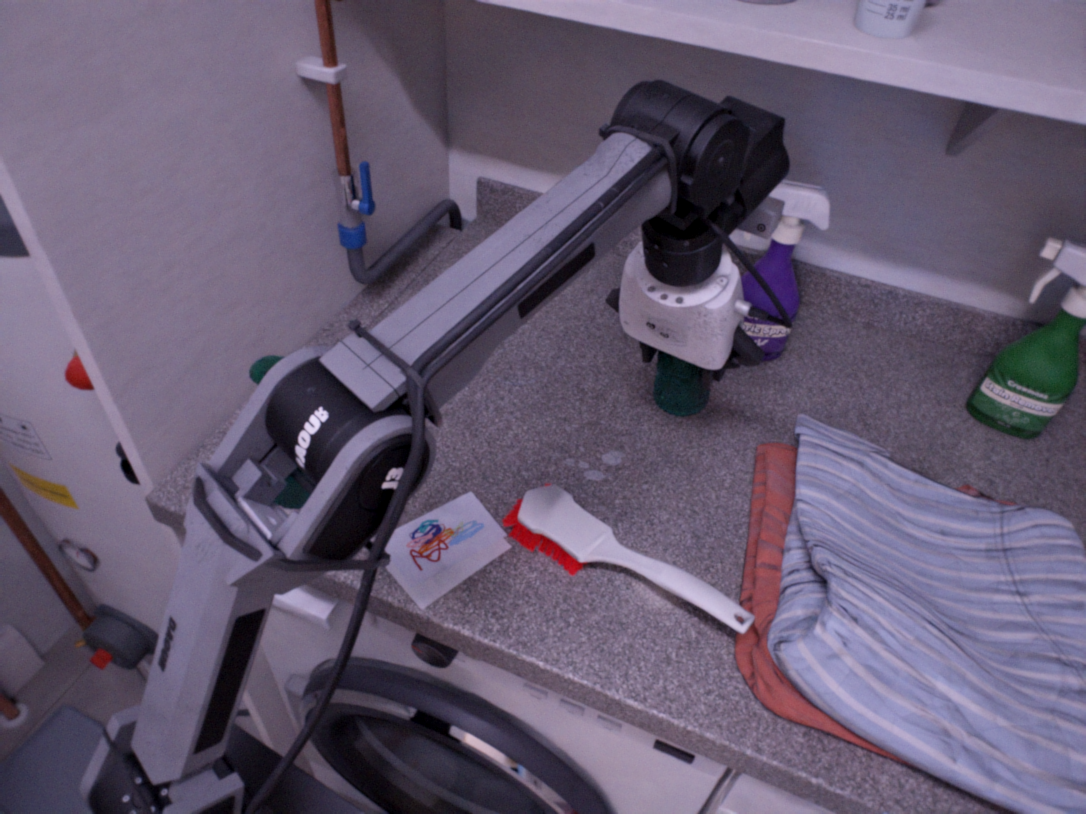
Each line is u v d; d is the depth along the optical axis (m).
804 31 0.607
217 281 0.725
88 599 1.587
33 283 0.750
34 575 1.434
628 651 0.637
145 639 1.224
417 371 0.370
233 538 0.358
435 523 0.718
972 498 0.750
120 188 0.590
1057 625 0.615
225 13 0.633
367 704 0.869
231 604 0.375
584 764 0.853
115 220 0.594
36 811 1.313
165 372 0.697
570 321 0.962
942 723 0.530
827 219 0.801
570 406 0.849
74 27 0.515
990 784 0.520
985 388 0.851
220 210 0.699
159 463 0.728
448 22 0.973
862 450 0.779
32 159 0.516
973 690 0.543
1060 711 0.550
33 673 1.485
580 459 0.791
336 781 1.316
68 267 0.568
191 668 0.391
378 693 0.863
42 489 0.999
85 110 0.542
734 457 0.809
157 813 0.445
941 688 0.538
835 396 0.892
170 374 0.704
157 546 1.060
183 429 0.745
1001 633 0.620
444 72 1.011
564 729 0.814
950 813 0.561
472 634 0.639
